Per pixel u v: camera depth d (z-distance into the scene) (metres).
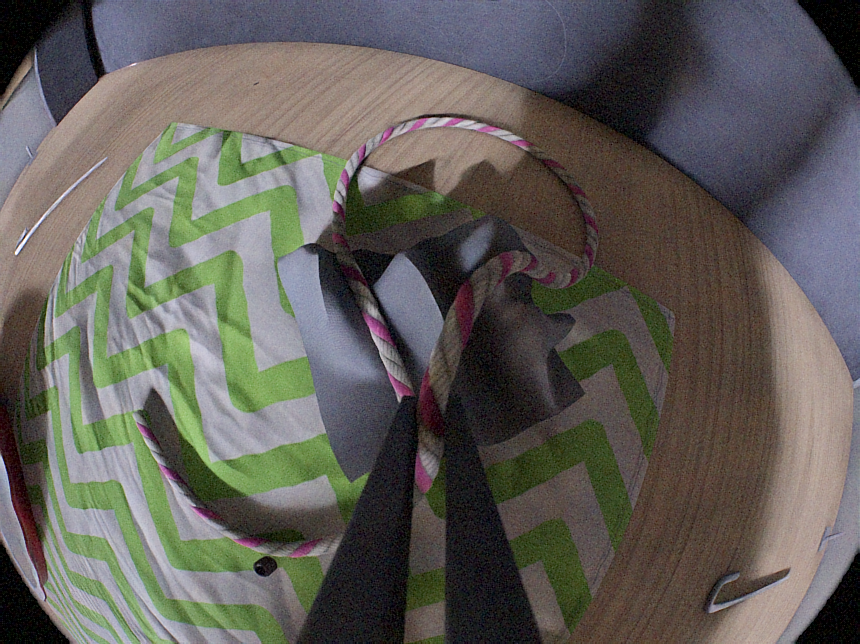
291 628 0.096
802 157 0.119
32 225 0.159
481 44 0.228
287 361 0.145
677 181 0.231
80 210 0.169
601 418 0.147
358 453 0.132
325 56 0.255
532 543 0.123
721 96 0.148
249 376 0.140
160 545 0.099
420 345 0.134
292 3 0.220
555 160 0.203
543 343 0.123
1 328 0.107
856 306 0.137
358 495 0.127
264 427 0.133
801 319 0.200
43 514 0.067
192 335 0.144
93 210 0.169
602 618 0.106
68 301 0.138
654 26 0.135
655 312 0.173
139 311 0.144
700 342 0.170
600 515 0.129
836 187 0.096
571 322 0.138
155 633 0.067
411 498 0.069
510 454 0.139
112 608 0.061
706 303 0.183
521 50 0.218
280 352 0.146
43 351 0.119
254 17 0.240
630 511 0.130
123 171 0.186
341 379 0.143
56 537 0.065
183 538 0.105
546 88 0.243
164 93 0.238
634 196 0.210
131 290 0.148
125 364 0.132
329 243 0.169
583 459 0.139
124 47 0.261
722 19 0.083
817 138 0.087
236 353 0.143
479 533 0.051
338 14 0.231
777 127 0.124
